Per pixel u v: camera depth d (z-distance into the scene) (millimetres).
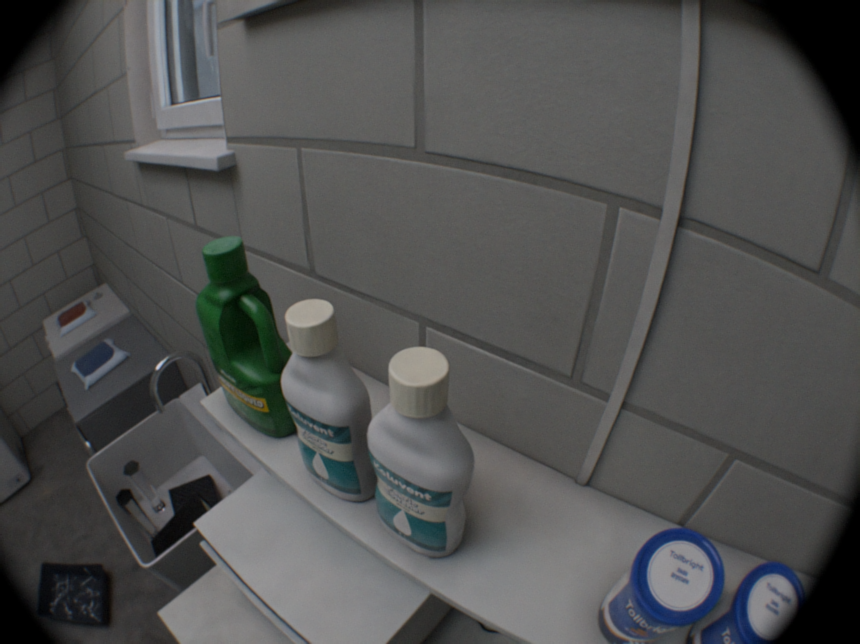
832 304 241
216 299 518
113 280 2096
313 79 504
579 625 372
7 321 1946
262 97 581
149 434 1391
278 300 826
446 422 367
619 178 343
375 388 713
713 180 284
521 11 312
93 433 1416
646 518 479
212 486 1412
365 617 563
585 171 361
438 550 447
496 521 503
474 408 615
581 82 318
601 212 372
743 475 371
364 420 458
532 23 313
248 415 616
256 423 614
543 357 496
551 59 323
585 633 362
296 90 532
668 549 321
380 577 625
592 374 462
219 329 527
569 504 515
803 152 211
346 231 608
